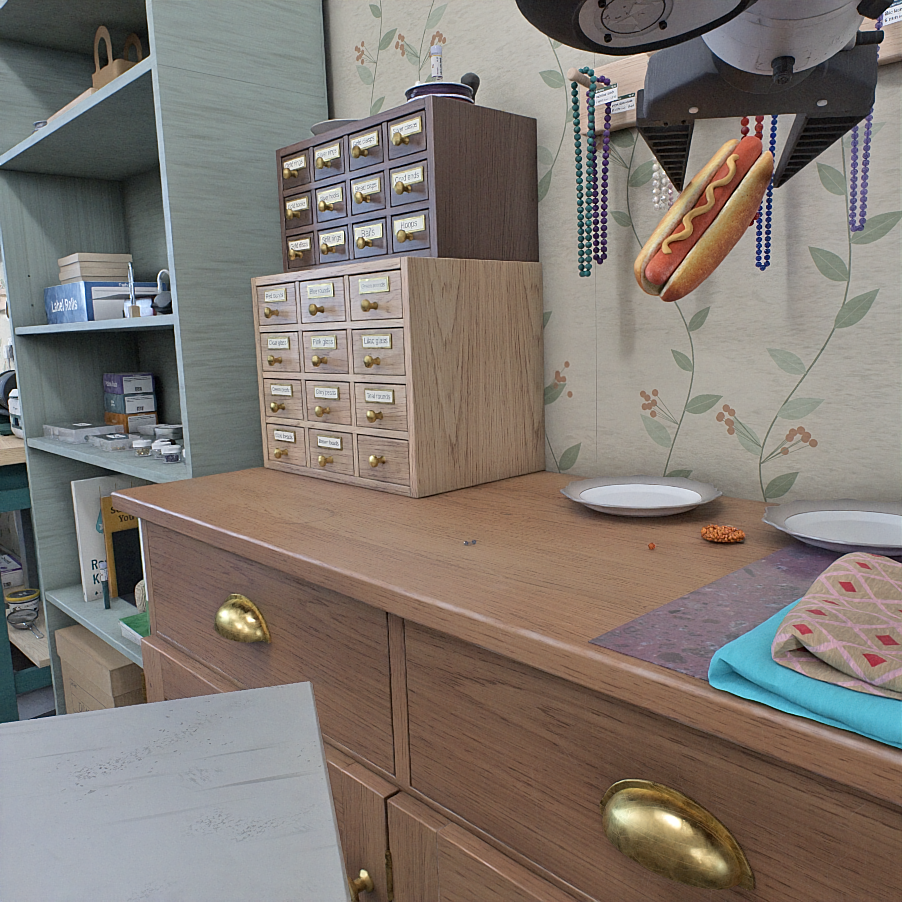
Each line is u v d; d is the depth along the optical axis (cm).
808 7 36.5
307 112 124.5
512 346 99.2
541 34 97.1
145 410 182.0
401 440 91.6
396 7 115.2
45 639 213.3
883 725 35.3
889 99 70.6
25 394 177.2
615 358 95.4
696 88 47.7
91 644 174.7
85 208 182.3
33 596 231.4
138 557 180.1
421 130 89.4
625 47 35.7
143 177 178.9
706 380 87.1
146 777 32.8
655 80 49.5
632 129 89.7
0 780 32.9
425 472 91.1
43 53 173.6
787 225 78.5
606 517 78.9
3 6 152.0
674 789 47.1
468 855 59.2
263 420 113.8
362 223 99.4
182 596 96.8
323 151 103.1
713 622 50.4
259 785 31.9
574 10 33.1
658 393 91.7
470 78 99.9
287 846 28.1
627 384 94.6
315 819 29.5
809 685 38.2
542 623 51.5
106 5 153.2
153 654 101.1
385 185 95.3
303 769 33.0
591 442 99.7
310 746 34.8
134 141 149.9
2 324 286.9
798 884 42.1
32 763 34.2
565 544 69.8
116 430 183.3
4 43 168.4
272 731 36.2
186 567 94.8
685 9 33.6
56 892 26.1
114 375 179.5
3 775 33.3
